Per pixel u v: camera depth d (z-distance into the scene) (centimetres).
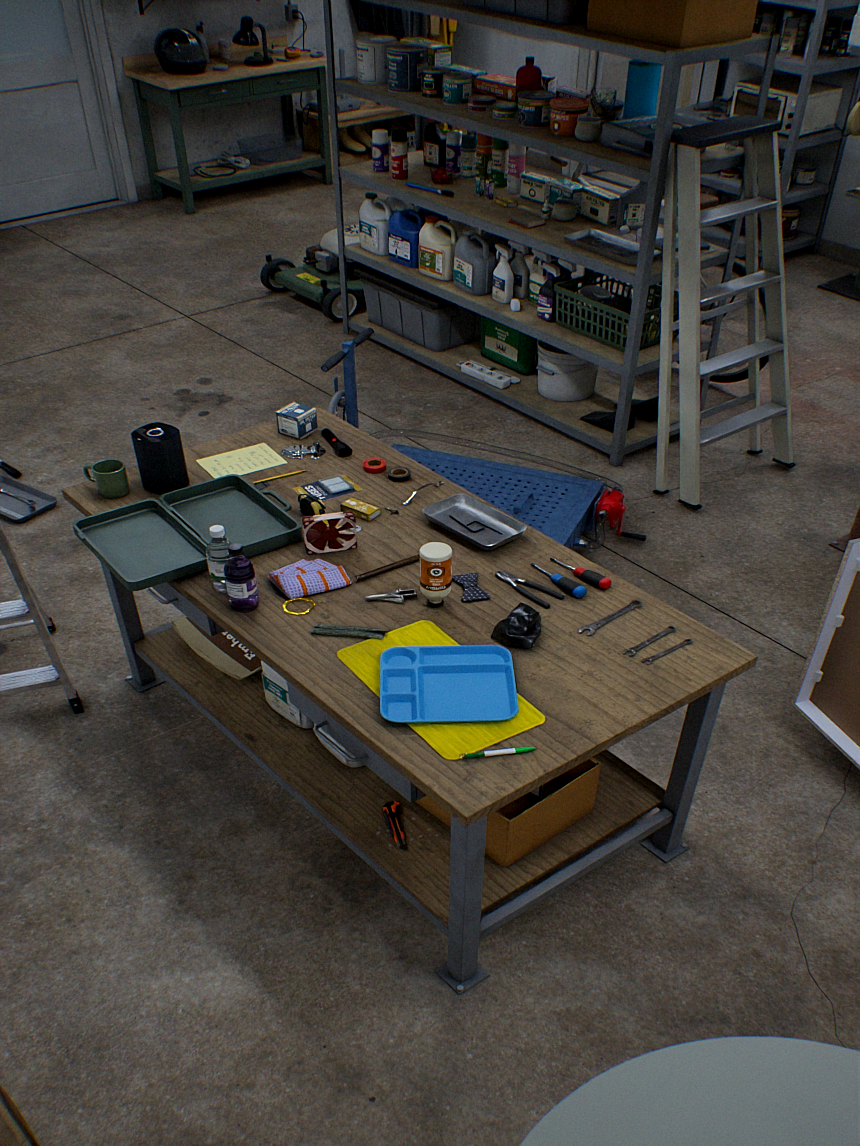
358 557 283.6
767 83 385.2
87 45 669.8
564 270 463.1
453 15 413.7
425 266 508.8
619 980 278.1
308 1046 263.9
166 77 664.3
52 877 302.7
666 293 405.6
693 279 393.8
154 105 705.1
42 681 344.9
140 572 275.9
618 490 424.0
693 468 433.4
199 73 669.7
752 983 277.4
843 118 611.4
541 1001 273.5
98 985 276.6
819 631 311.3
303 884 301.2
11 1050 262.7
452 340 537.9
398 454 323.7
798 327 582.5
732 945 286.2
